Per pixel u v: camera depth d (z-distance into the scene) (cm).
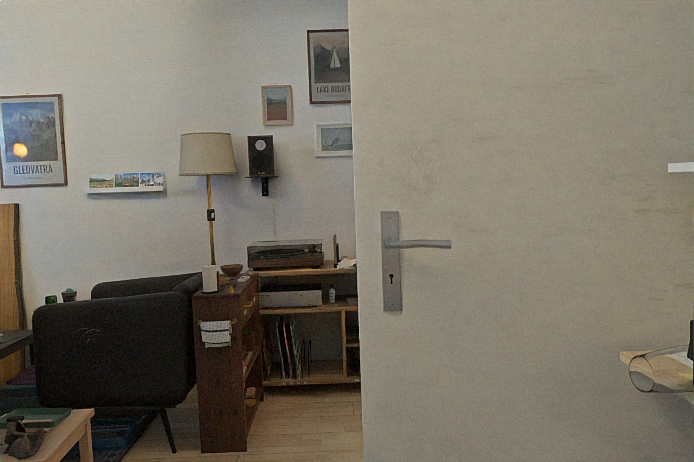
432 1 126.7
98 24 360.2
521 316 132.7
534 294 132.3
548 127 129.3
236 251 373.1
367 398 133.6
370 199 129.9
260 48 363.1
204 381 266.9
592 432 135.2
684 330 133.6
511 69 128.1
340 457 261.0
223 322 260.1
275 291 340.1
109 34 360.8
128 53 361.9
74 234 370.4
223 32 361.9
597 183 130.5
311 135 368.0
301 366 341.5
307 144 368.4
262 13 361.4
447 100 128.4
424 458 135.0
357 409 316.1
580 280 132.2
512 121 129.1
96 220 369.9
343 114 367.3
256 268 335.1
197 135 331.9
